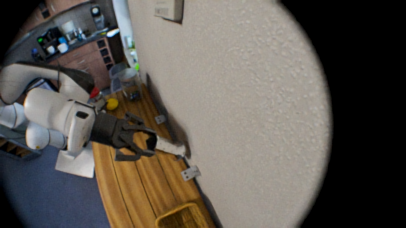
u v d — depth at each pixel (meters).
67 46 0.920
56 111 0.151
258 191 0.106
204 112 0.197
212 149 0.212
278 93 0.062
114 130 0.235
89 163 0.578
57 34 0.804
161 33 0.216
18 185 0.804
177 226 0.282
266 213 0.088
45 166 1.064
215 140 0.191
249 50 0.071
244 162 0.129
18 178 0.866
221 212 0.241
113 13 1.077
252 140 0.108
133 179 0.377
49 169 1.050
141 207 0.325
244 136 0.120
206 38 0.113
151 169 0.397
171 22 0.159
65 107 0.162
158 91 0.462
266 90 0.073
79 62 1.094
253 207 0.117
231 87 0.115
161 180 0.376
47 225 0.636
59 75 0.191
